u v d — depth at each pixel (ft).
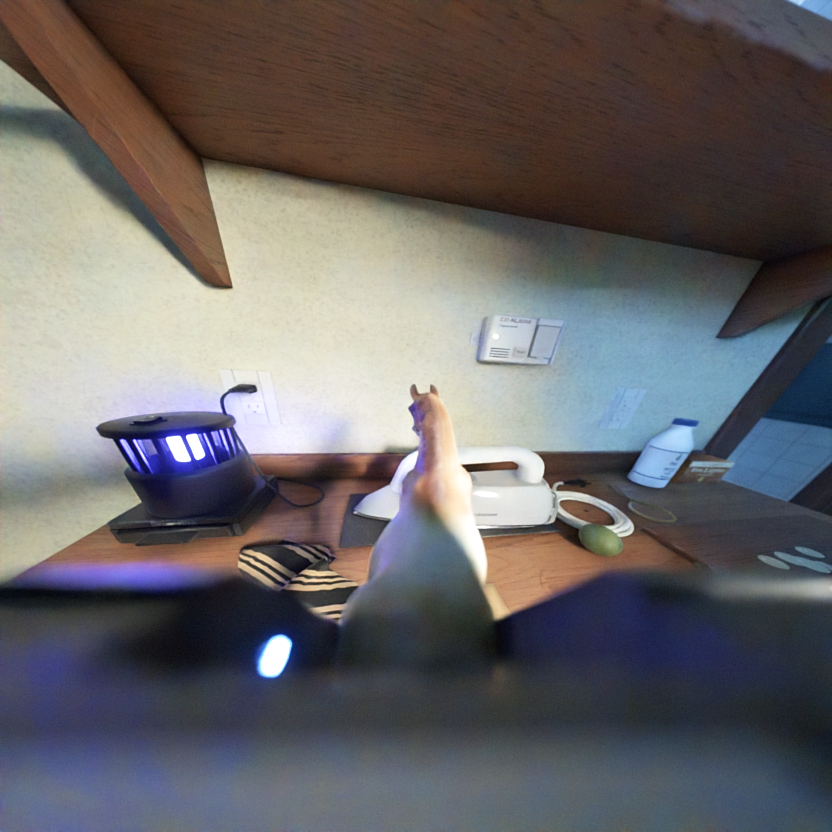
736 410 1.796
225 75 0.578
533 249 1.113
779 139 0.654
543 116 0.630
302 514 1.144
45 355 1.025
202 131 0.726
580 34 0.475
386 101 0.615
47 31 0.441
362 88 0.589
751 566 0.926
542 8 0.444
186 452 0.841
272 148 0.771
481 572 0.298
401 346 1.231
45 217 0.840
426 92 0.590
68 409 1.137
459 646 0.214
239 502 1.015
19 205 0.818
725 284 1.336
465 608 0.237
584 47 0.493
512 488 1.067
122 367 1.089
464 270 1.111
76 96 0.509
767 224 0.999
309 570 0.762
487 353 1.210
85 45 0.497
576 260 1.163
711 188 0.831
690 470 1.673
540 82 0.557
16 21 0.429
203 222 0.833
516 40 0.489
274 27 0.490
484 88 0.575
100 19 0.492
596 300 1.270
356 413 1.370
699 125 0.630
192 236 0.785
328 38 0.502
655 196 0.881
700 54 0.494
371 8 0.456
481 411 1.490
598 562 0.950
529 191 0.892
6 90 0.710
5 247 0.859
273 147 0.767
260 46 0.521
